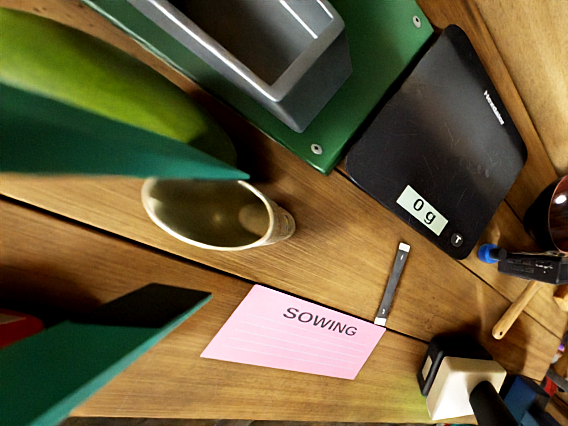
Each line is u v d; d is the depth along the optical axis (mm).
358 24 141
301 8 115
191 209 104
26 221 97
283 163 142
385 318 206
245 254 141
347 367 198
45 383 54
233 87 116
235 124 126
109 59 76
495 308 310
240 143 129
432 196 194
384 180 167
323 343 181
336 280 177
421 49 167
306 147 139
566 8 188
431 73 169
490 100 206
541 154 292
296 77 107
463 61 182
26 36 65
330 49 114
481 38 203
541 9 197
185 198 100
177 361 134
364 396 217
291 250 155
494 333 270
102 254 110
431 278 232
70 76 70
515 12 209
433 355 224
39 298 103
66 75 69
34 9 88
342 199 167
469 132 201
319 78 120
